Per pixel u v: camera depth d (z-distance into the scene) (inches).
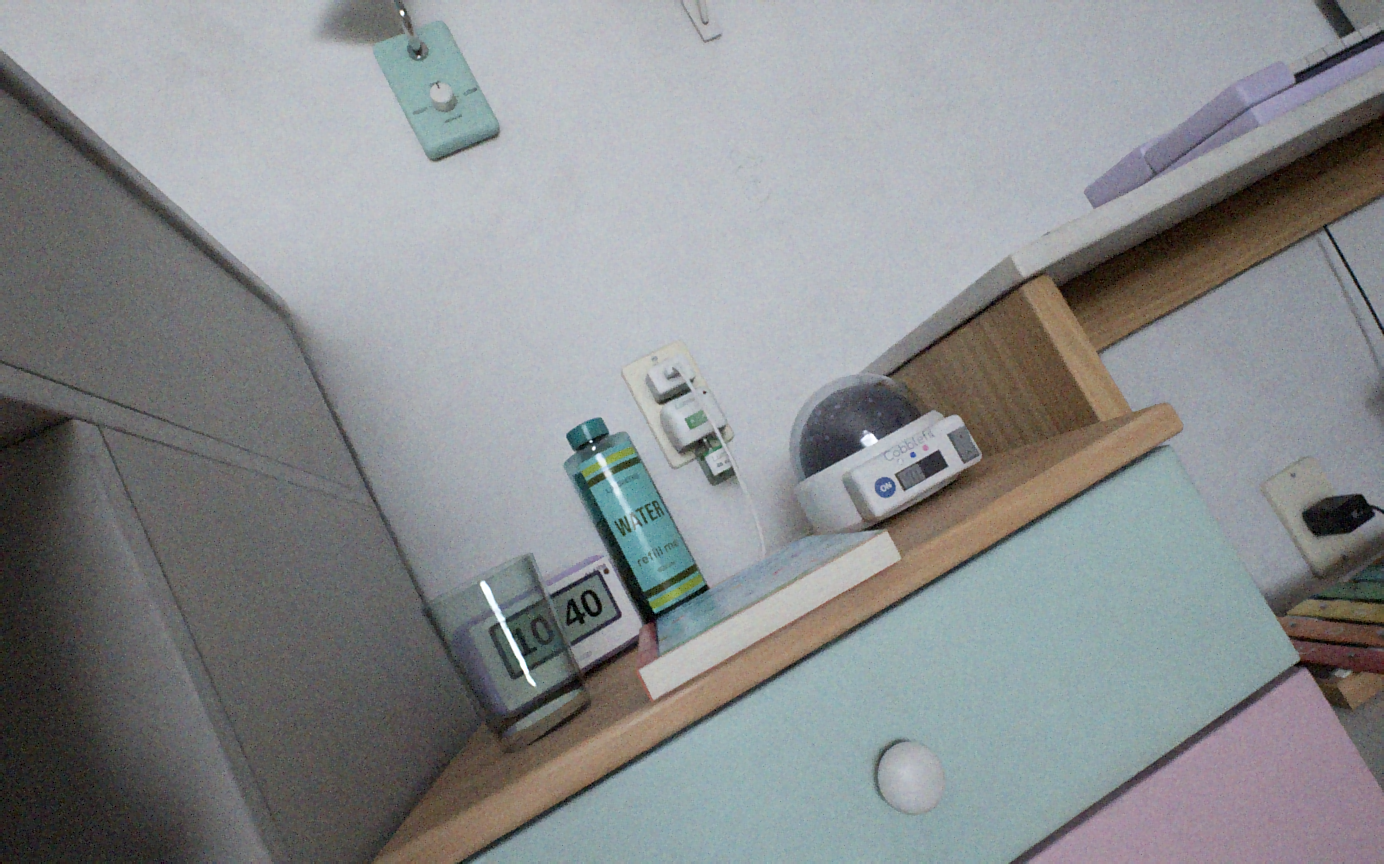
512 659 21.84
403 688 21.48
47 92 16.96
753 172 34.81
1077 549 15.93
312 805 13.42
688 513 31.65
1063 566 15.82
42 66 31.84
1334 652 25.24
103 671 11.61
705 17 35.33
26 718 11.37
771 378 33.14
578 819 13.86
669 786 14.15
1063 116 37.32
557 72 34.56
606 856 13.81
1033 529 15.89
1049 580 15.73
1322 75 24.96
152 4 32.89
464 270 32.39
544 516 30.94
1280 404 35.86
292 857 12.03
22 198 14.17
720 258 33.86
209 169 31.89
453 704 25.76
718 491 31.97
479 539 30.48
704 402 30.13
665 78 35.14
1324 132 26.58
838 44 36.55
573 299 32.73
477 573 30.24
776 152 35.13
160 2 32.95
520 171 33.49
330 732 15.57
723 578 31.34
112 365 14.34
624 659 22.42
